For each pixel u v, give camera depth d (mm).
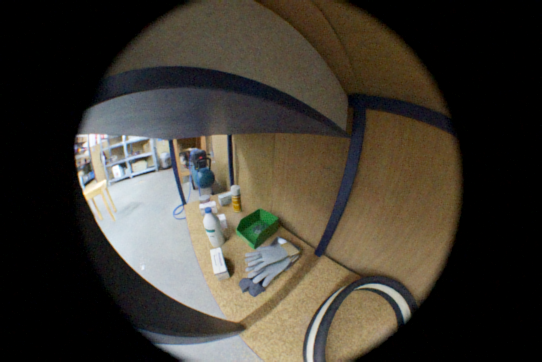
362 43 53
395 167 229
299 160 529
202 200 796
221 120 137
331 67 146
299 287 336
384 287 198
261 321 213
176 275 410
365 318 137
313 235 557
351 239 392
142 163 1873
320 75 115
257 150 759
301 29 68
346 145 349
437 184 102
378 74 101
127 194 1056
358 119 245
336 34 59
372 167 294
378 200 292
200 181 1099
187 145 2925
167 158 2326
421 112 90
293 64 79
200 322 52
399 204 229
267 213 671
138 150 1893
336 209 370
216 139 1380
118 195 963
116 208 700
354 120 255
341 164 382
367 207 329
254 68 60
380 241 288
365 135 286
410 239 184
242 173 1002
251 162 849
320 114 114
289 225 688
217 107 73
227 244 533
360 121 243
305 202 557
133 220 666
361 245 355
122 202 848
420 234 150
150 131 113
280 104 72
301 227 613
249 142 810
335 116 186
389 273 233
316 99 124
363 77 136
